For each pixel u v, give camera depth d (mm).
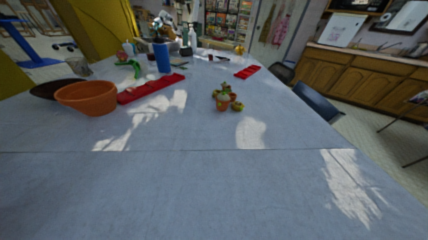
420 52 1846
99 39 1397
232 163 380
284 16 2608
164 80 756
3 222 233
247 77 966
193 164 364
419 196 1106
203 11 3414
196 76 890
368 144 1578
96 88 508
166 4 3690
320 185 355
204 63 1156
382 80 1990
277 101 724
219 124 513
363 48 2203
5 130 386
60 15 1500
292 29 2650
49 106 490
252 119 563
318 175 379
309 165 403
